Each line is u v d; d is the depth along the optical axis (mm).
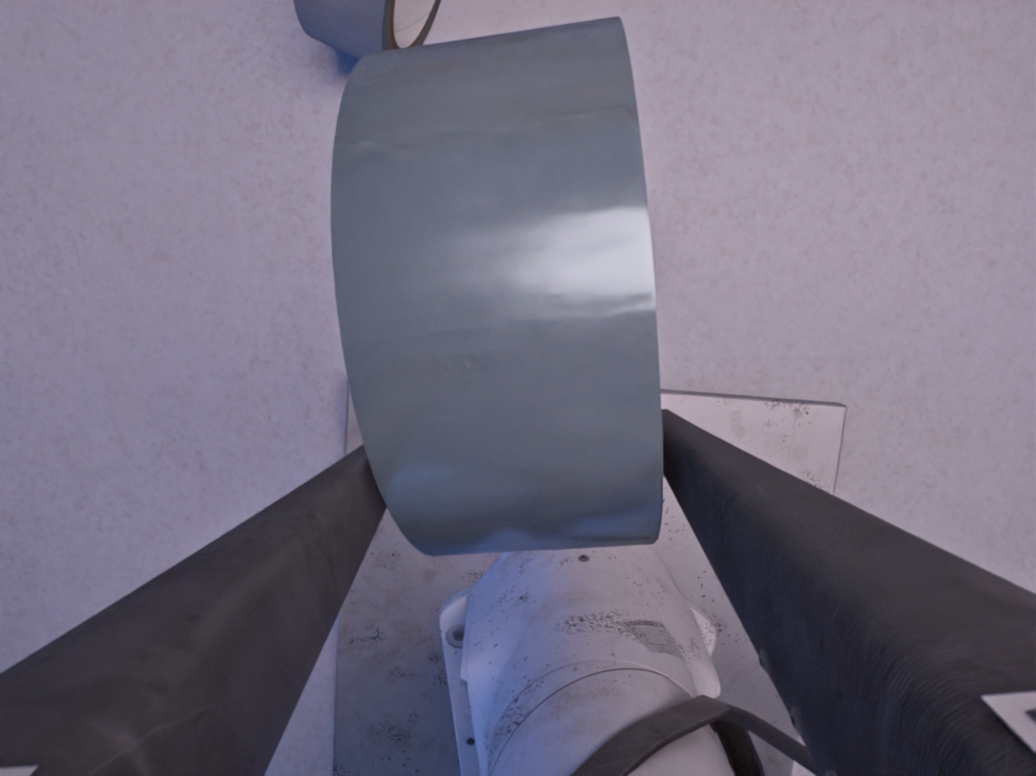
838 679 54
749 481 84
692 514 104
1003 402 449
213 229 427
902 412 449
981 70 417
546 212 97
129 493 453
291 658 75
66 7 407
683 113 420
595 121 99
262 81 414
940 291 438
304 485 101
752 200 428
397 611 451
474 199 98
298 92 415
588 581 382
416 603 450
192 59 412
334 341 439
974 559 466
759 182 426
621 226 95
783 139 422
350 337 101
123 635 58
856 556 61
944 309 439
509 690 321
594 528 121
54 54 411
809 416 434
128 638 57
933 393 448
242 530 83
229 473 451
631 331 97
